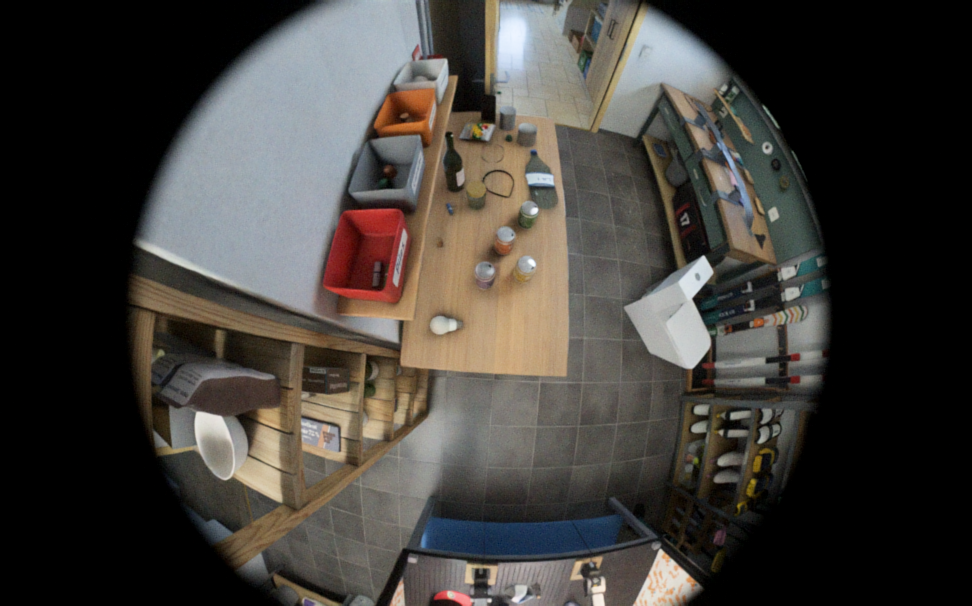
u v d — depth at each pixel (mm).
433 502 1550
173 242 133
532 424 1736
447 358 930
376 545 1551
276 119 233
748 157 1075
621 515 1339
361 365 724
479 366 924
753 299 1209
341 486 546
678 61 1039
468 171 1063
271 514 305
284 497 357
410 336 945
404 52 560
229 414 262
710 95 1194
